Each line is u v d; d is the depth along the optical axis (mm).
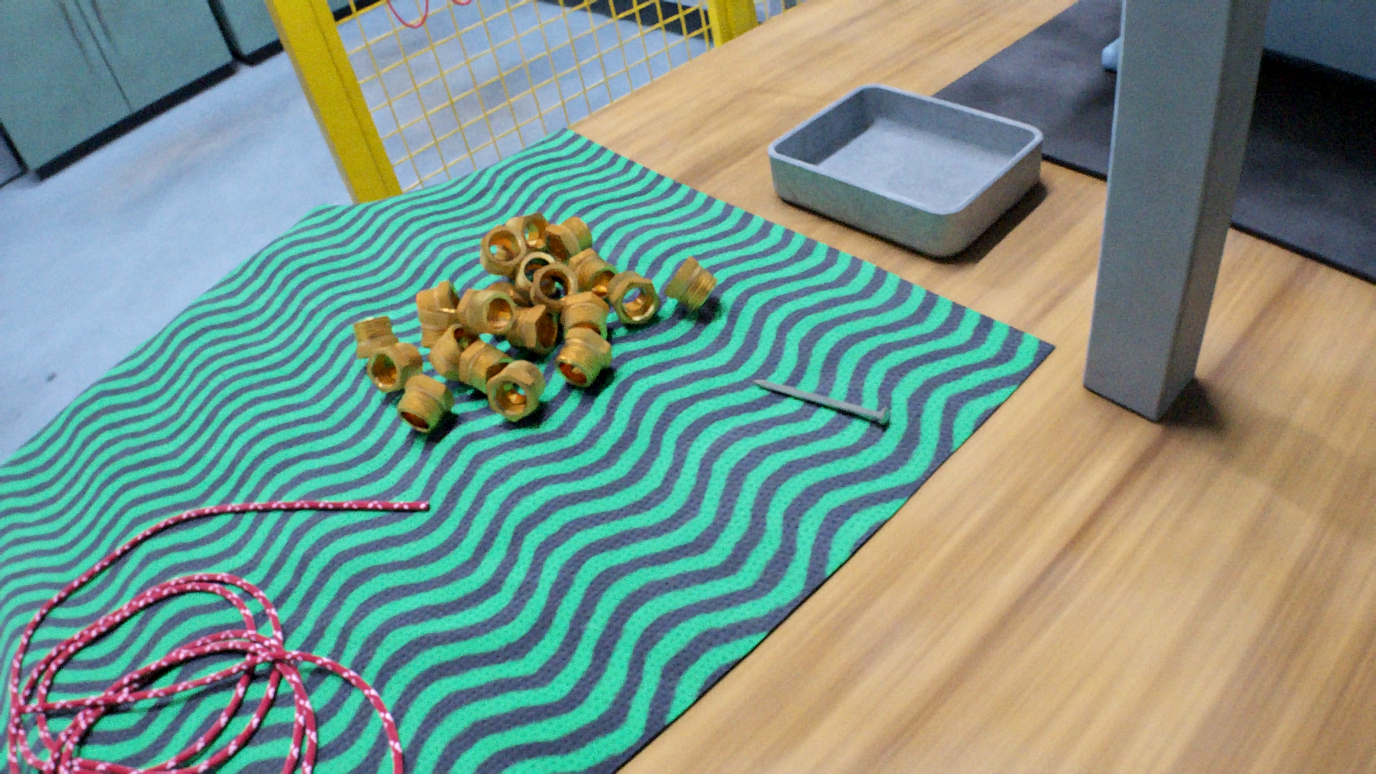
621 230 415
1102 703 217
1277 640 218
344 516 312
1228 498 254
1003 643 236
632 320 356
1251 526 245
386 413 349
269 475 334
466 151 2141
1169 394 275
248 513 321
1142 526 254
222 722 252
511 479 311
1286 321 302
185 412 374
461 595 278
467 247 429
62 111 2625
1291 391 278
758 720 233
